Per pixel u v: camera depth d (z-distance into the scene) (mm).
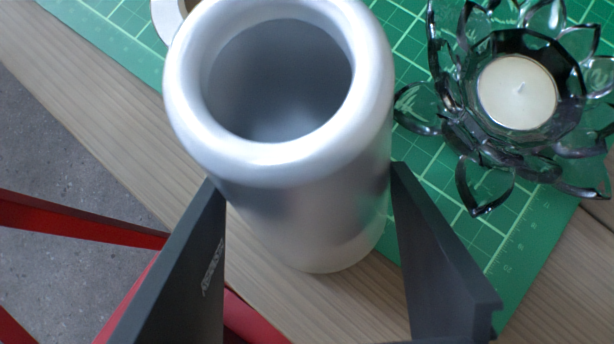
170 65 72
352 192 88
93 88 245
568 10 235
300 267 189
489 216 213
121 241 588
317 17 77
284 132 171
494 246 209
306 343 207
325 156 67
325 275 214
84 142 238
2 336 195
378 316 208
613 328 199
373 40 70
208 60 78
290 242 122
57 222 440
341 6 72
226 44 81
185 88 71
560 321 202
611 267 206
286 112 148
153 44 246
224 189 82
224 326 719
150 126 237
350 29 72
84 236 500
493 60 207
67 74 248
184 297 88
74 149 1059
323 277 214
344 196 87
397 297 209
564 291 205
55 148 1063
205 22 74
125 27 250
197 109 70
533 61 206
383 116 71
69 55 251
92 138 238
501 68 206
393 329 206
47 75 249
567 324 201
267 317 211
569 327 201
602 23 232
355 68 71
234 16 76
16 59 253
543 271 208
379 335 206
